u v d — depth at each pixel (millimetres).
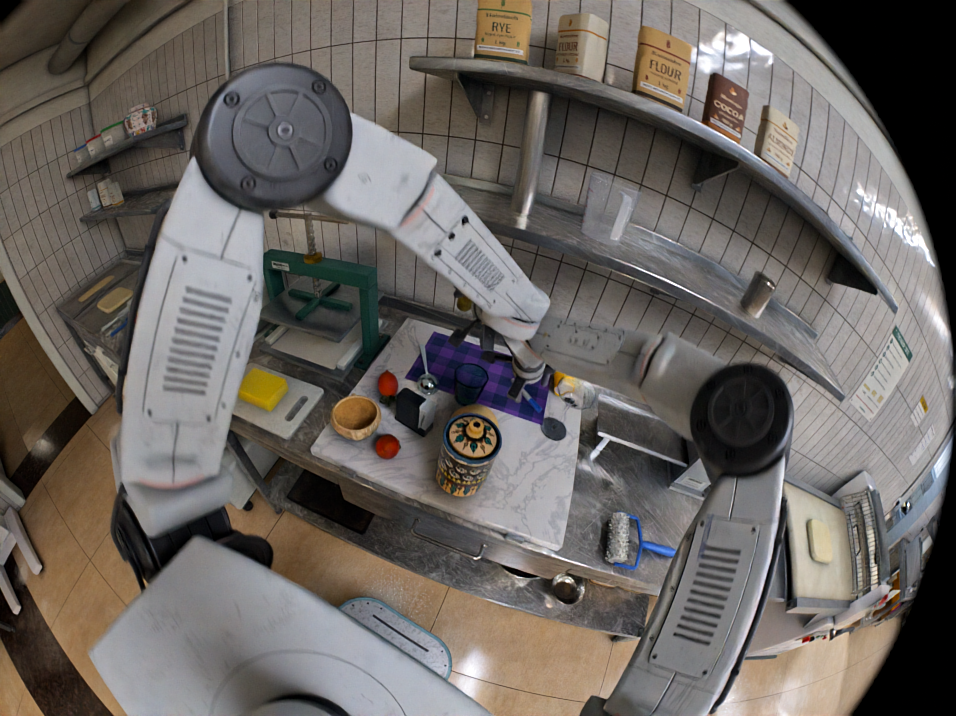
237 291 201
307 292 1035
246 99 130
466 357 1044
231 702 129
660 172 575
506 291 391
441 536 838
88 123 1005
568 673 1075
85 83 754
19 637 690
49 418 1862
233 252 187
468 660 1160
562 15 350
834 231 211
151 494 210
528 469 783
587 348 400
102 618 1039
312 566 1436
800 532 583
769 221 458
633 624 1028
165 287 169
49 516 1332
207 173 147
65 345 1570
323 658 158
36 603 917
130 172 1262
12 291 1029
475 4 440
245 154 148
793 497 686
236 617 168
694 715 95
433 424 869
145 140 869
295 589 187
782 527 129
